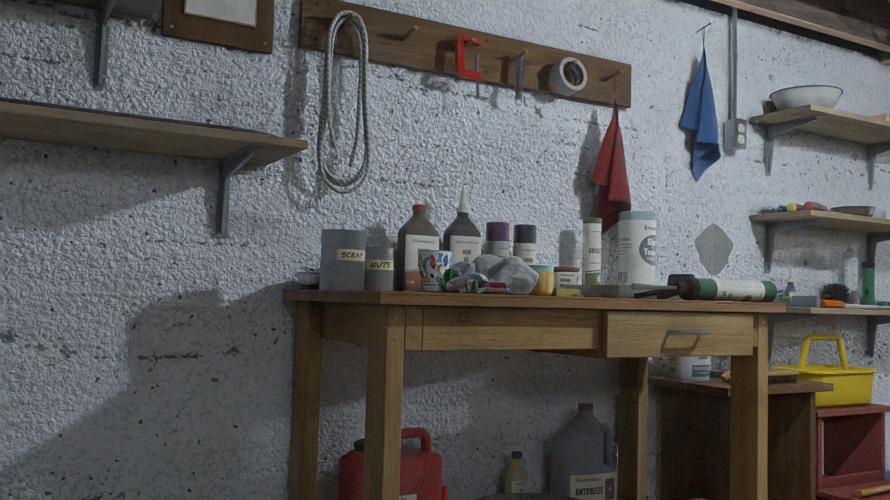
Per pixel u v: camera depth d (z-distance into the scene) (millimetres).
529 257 2263
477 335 1654
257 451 1976
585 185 2520
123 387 1825
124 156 1848
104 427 1804
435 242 2118
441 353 2234
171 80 1904
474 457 2281
